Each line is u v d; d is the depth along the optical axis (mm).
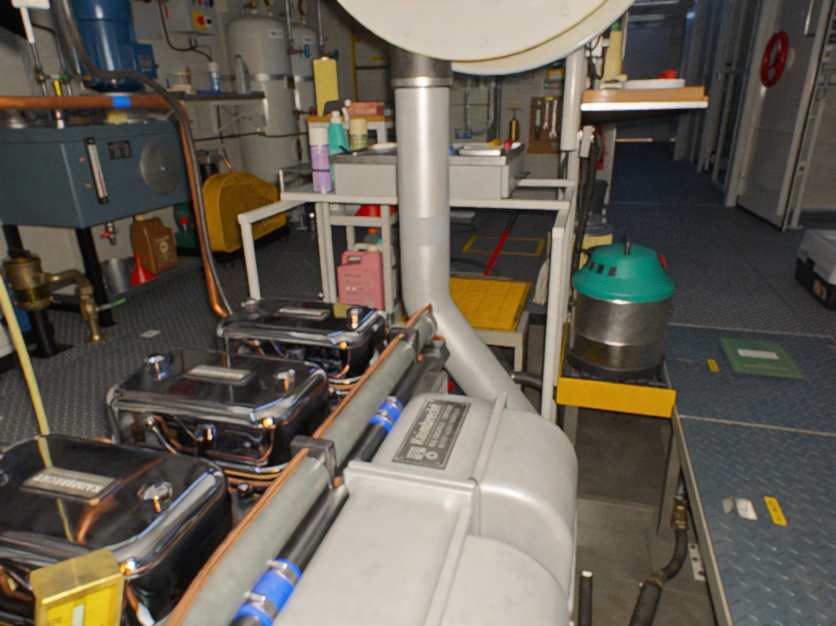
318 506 657
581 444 2299
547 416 1504
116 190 2383
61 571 272
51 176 2193
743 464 1435
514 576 579
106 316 2387
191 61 3432
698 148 7216
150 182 2544
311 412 772
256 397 740
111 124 2362
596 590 1628
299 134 3825
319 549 599
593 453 2240
